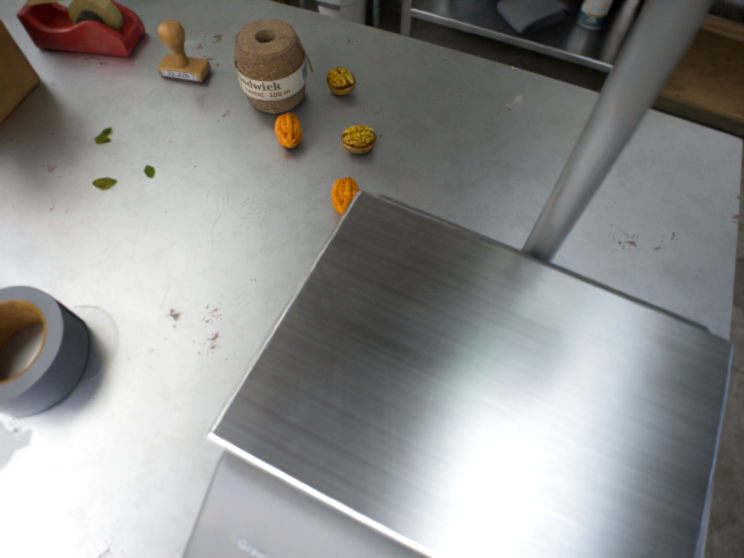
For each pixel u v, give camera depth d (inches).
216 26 26.99
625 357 13.90
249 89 22.46
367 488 12.30
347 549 12.50
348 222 15.97
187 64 24.47
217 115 23.79
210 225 20.84
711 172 22.39
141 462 16.41
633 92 10.12
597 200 21.55
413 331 14.25
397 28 80.33
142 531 15.42
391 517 11.99
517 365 13.79
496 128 23.47
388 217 16.07
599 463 12.57
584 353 13.96
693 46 69.53
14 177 22.06
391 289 14.87
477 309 14.58
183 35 23.02
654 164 22.55
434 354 13.94
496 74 25.23
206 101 24.24
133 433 16.85
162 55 25.88
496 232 20.74
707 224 21.02
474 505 12.12
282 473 12.46
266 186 21.79
